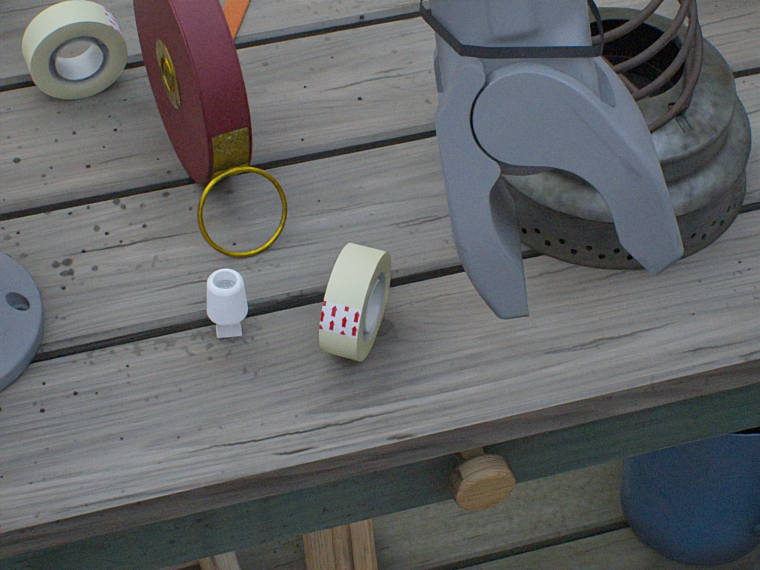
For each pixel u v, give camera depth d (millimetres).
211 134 881
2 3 1050
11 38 1029
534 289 905
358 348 847
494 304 772
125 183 953
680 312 896
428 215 939
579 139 725
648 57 824
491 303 771
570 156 728
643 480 1412
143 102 995
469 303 898
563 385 864
